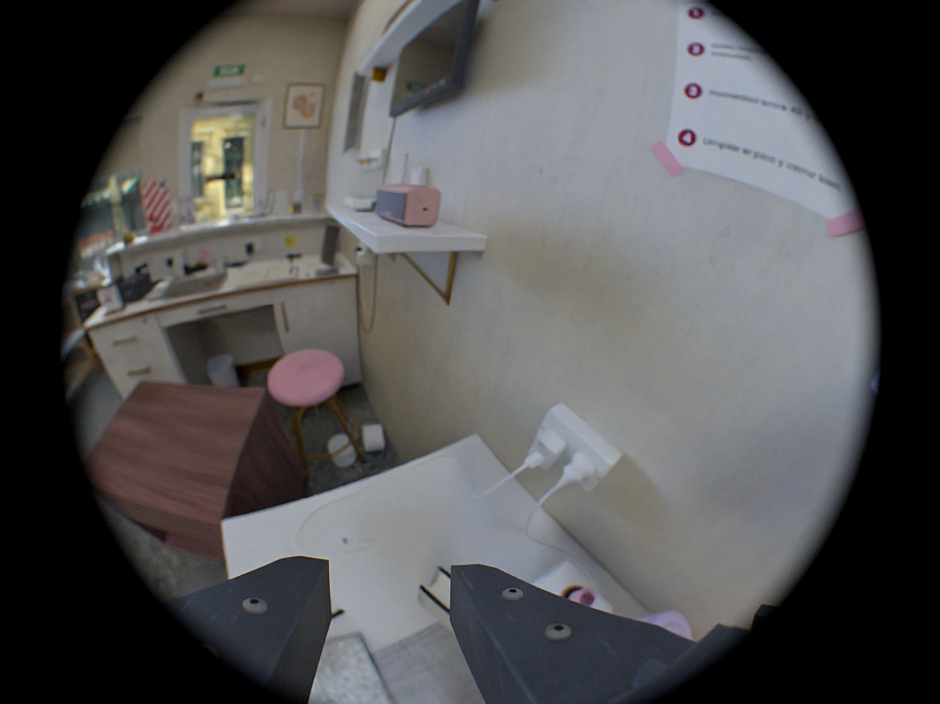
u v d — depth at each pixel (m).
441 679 0.157
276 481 0.677
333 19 1.159
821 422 0.095
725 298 0.172
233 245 1.093
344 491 0.388
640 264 0.238
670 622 0.155
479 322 0.487
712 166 0.149
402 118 0.597
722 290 0.173
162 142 0.919
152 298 0.657
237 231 1.073
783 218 0.110
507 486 0.457
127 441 0.336
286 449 0.816
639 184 0.215
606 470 0.277
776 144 0.091
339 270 1.197
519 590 0.052
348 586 0.252
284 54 1.166
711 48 0.090
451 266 0.520
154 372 0.717
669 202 0.195
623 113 0.198
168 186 1.167
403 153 0.622
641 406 0.261
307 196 2.111
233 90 1.105
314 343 1.257
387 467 1.188
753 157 0.114
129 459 0.304
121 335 0.544
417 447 0.949
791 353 0.124
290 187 1.962
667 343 0.228
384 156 0.738
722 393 0.183
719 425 0.186
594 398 0.315
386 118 0.689
